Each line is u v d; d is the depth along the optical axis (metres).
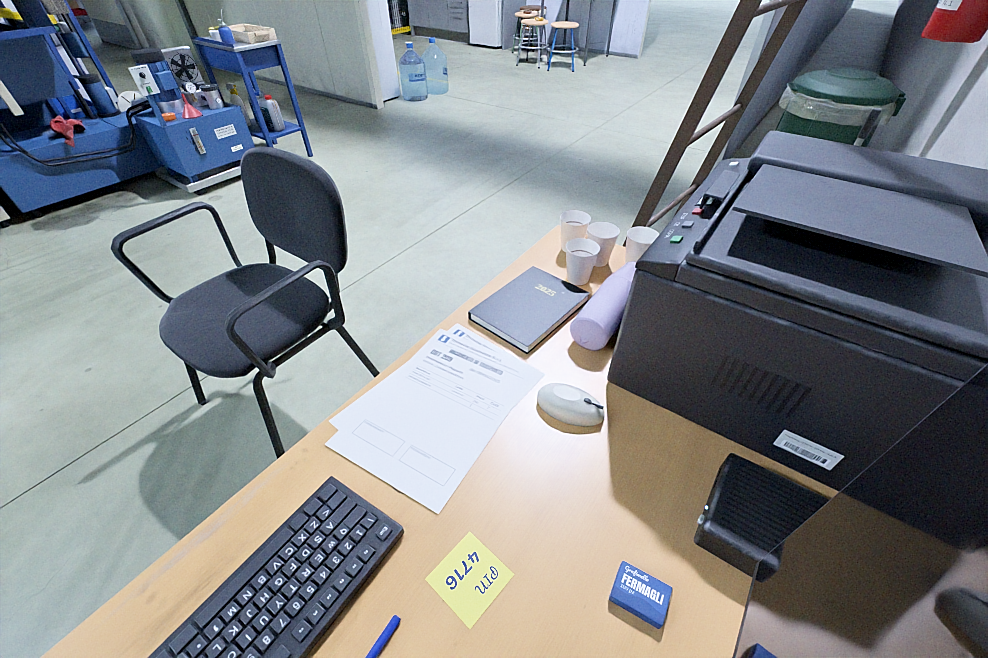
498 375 0.749
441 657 0.463
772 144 0.672
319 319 1.303
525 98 4.480
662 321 0.594
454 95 4.562
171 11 5.288
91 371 1.749
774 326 0.507
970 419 0.213
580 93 4.609
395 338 1.886
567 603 0.499
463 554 0.537
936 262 0.431
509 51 6.136
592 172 3.143
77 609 1.141
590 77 5.090
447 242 2.454
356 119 4.004
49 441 1.512
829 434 0.545
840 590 0.253
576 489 0.600
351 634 0.478
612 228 0.969
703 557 0.535
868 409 0.498
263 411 1.247
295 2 4.050
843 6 7.126
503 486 0.603
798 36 3.790
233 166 3.109
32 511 1.331
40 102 3.152
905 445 0.259
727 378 0.585
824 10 4.771
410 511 0.578
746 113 3.097
